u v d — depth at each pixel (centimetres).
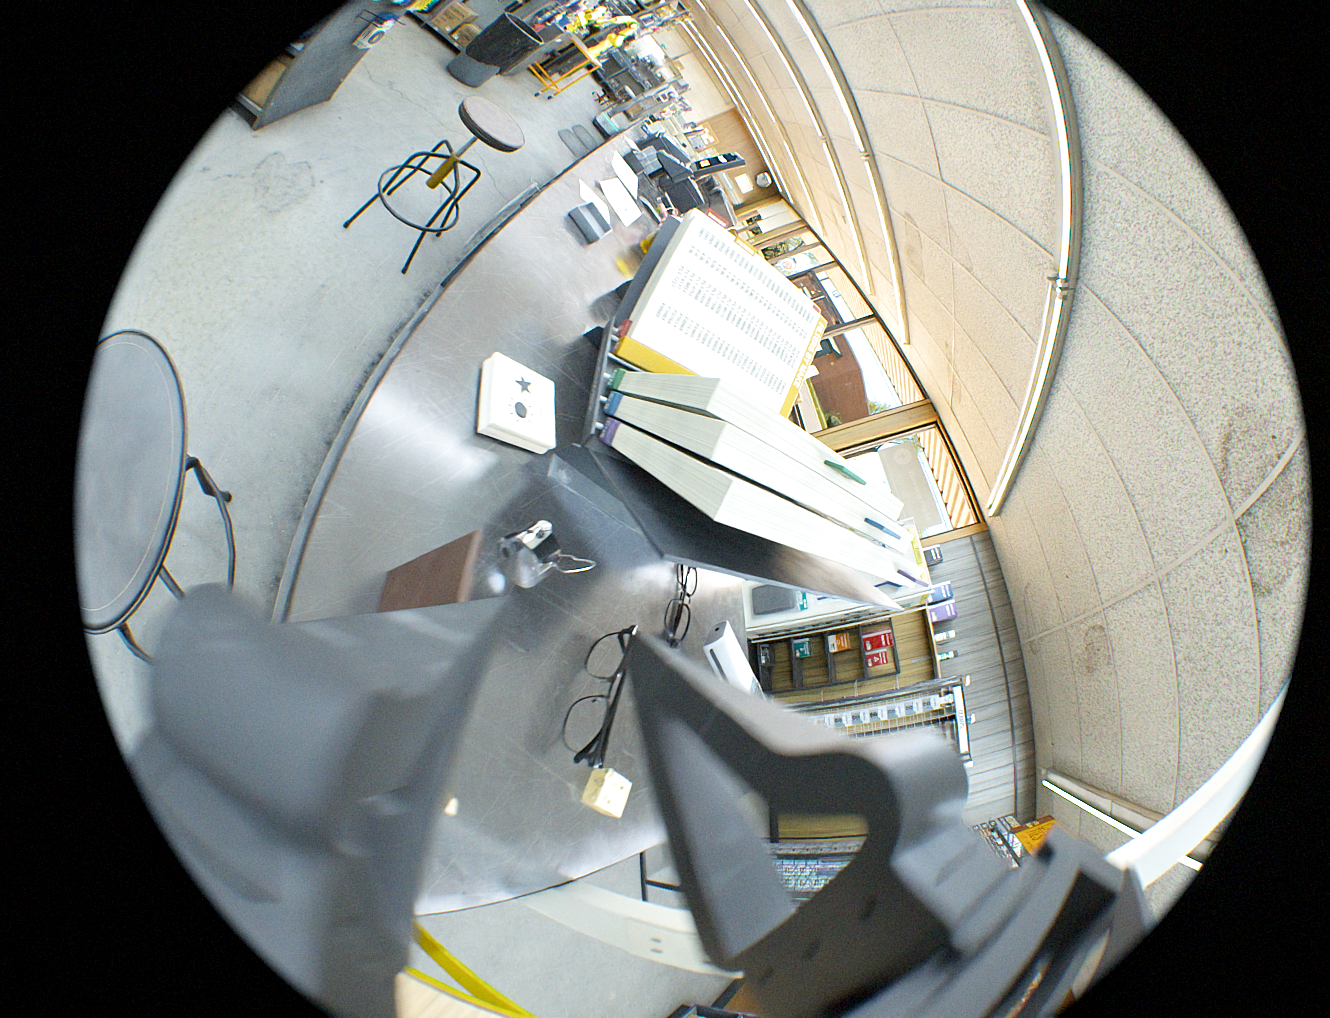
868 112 156.3
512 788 21.9
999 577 285.9
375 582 18.4
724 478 20.2
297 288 64.4
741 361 51.4
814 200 507.2
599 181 67.9
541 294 41.0
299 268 63.1
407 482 22.1
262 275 48.9
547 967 67.5
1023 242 105.1
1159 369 53.0
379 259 96.8
